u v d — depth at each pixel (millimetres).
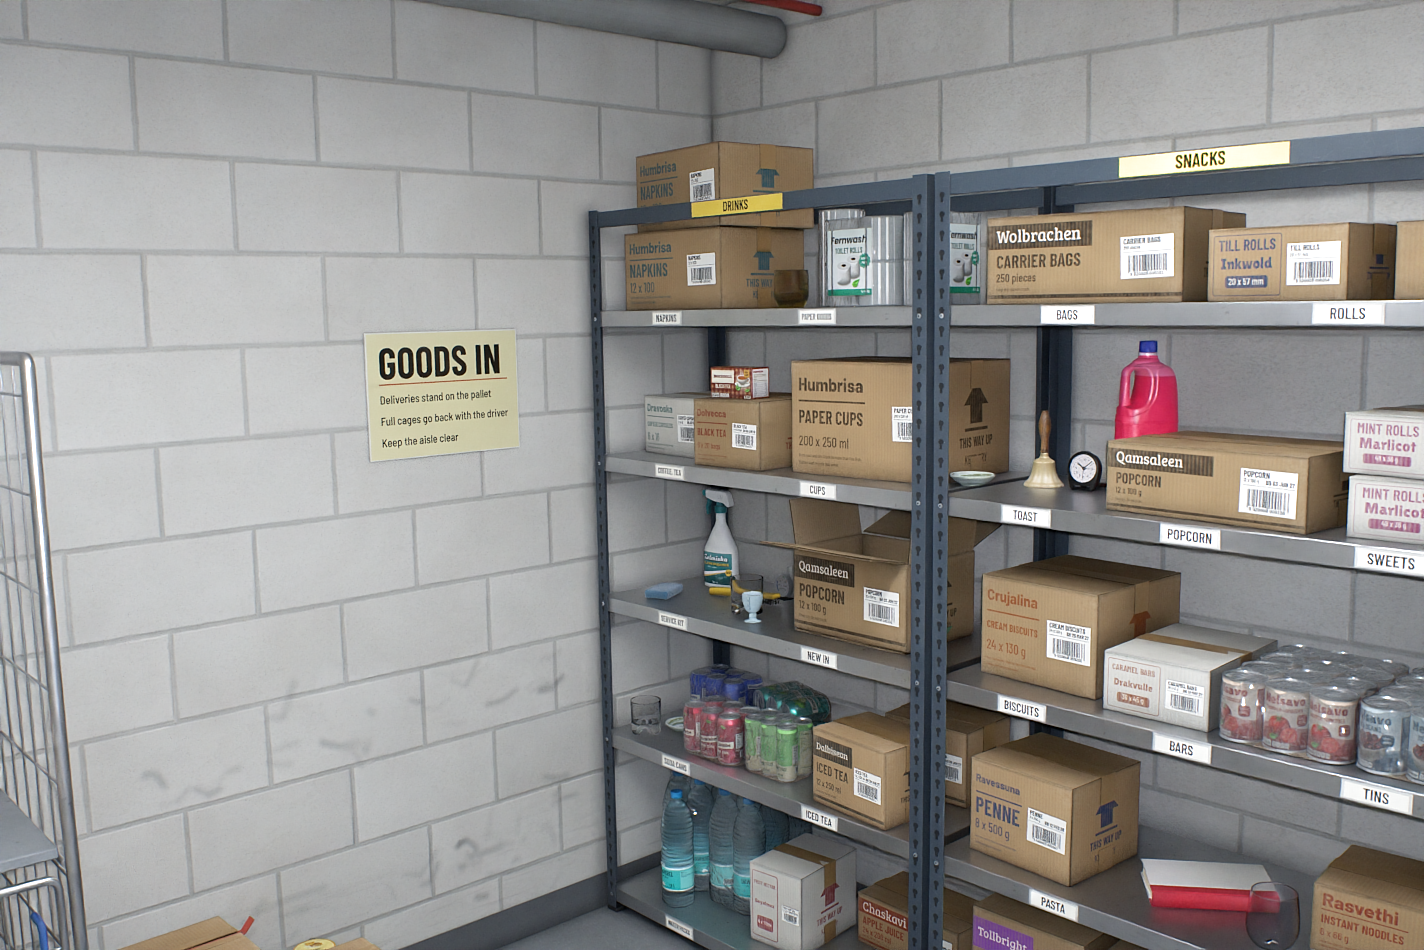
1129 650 2388
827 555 2948
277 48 2754
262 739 2869
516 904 3389
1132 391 2588
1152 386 2521
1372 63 2310
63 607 2556
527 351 3264
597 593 3485
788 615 3198
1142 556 2764
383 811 3094
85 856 2624
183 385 2683
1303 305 2009
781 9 3378
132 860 2691
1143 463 2297
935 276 2532
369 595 3021
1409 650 2368
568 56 3269
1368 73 2318
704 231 3117
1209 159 2096
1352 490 2032
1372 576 2406
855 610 2900
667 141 3514
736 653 3766
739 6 3491
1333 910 2196
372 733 3057
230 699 2811
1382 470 2023
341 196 2886
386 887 3117
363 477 2985
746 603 3117
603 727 3510
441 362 3092
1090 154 2757
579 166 3323
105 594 2610
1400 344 2327
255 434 2799
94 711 2614
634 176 3447
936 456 2575
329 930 3021
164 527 2682
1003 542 3030
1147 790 2809
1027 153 2873
